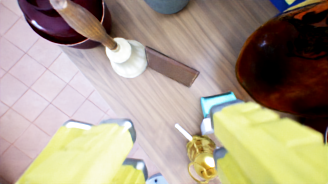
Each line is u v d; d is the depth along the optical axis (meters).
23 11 0.196
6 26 1.103
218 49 0.270
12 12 1.107
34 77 1.082
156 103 0.268
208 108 0.233
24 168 1.054
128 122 0.065
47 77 1.080
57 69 1.081
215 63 0.269
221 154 0.072
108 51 0.218
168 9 0.241
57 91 1.073
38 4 0.192
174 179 0.261
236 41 0.270
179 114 0.266
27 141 1.062
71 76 1.076
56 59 1.084
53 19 0.192
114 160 0.053
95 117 1.057
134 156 1.035
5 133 1.069
